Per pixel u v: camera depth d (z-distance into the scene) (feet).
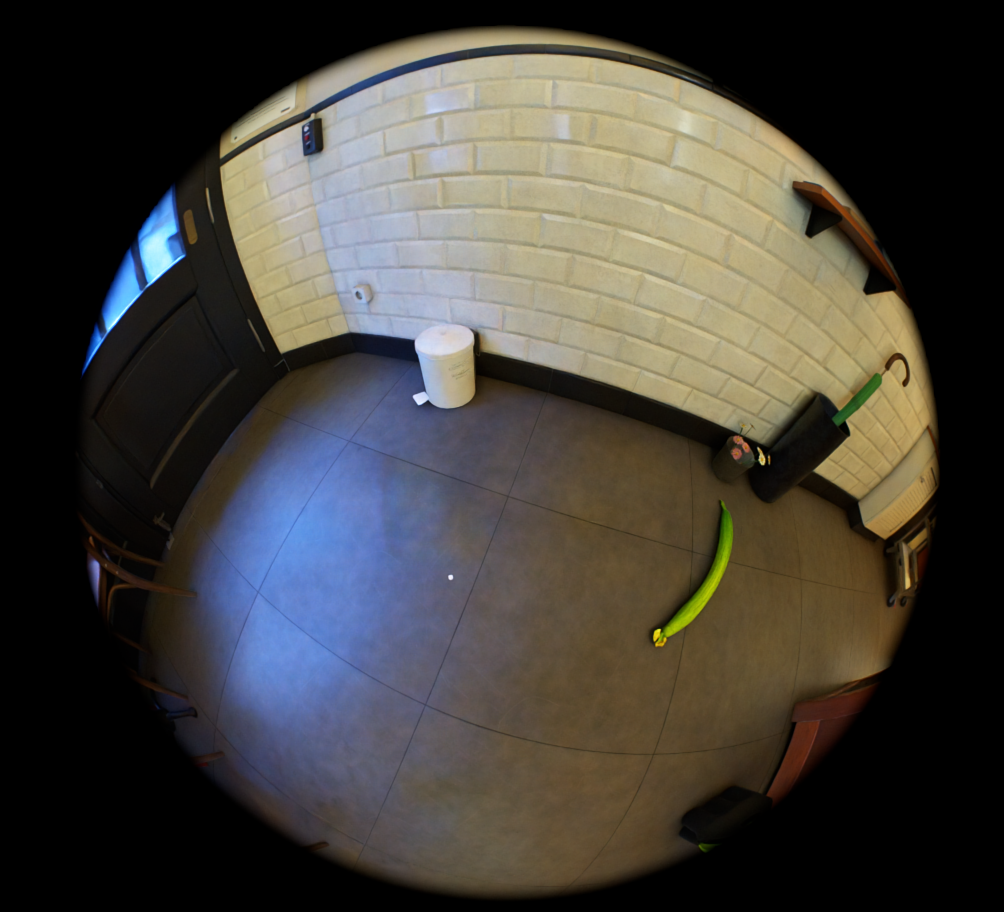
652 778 1.152
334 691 1.558
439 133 1.308
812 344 1.538
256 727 1.110
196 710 0.847
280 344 3.344
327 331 3.534
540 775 1.287
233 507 2.372
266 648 1.629
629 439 3.124
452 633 1.958
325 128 1.076
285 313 3.005
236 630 1.636
